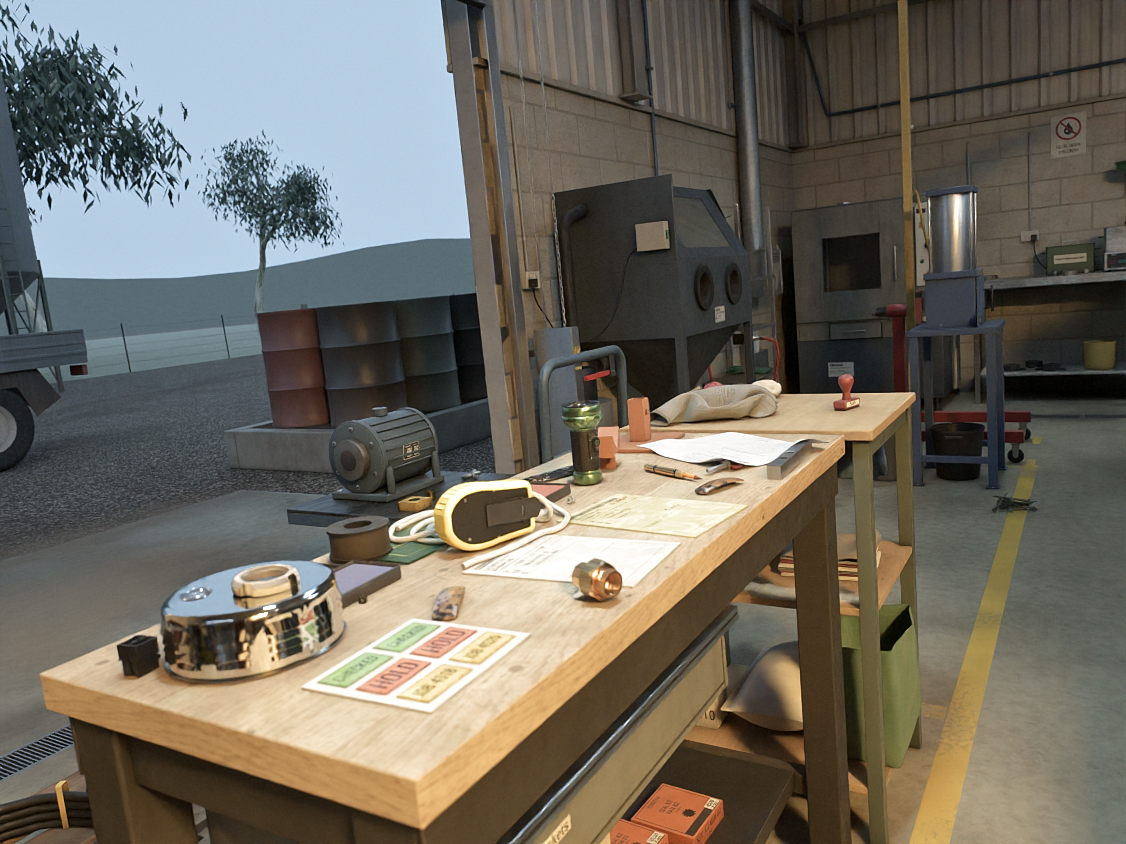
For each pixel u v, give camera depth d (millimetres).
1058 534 3438
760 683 1895
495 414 3858
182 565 4161
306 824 675
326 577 815
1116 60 6120
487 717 639
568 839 810
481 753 625
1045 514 3703
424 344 6656
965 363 6998
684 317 3892
